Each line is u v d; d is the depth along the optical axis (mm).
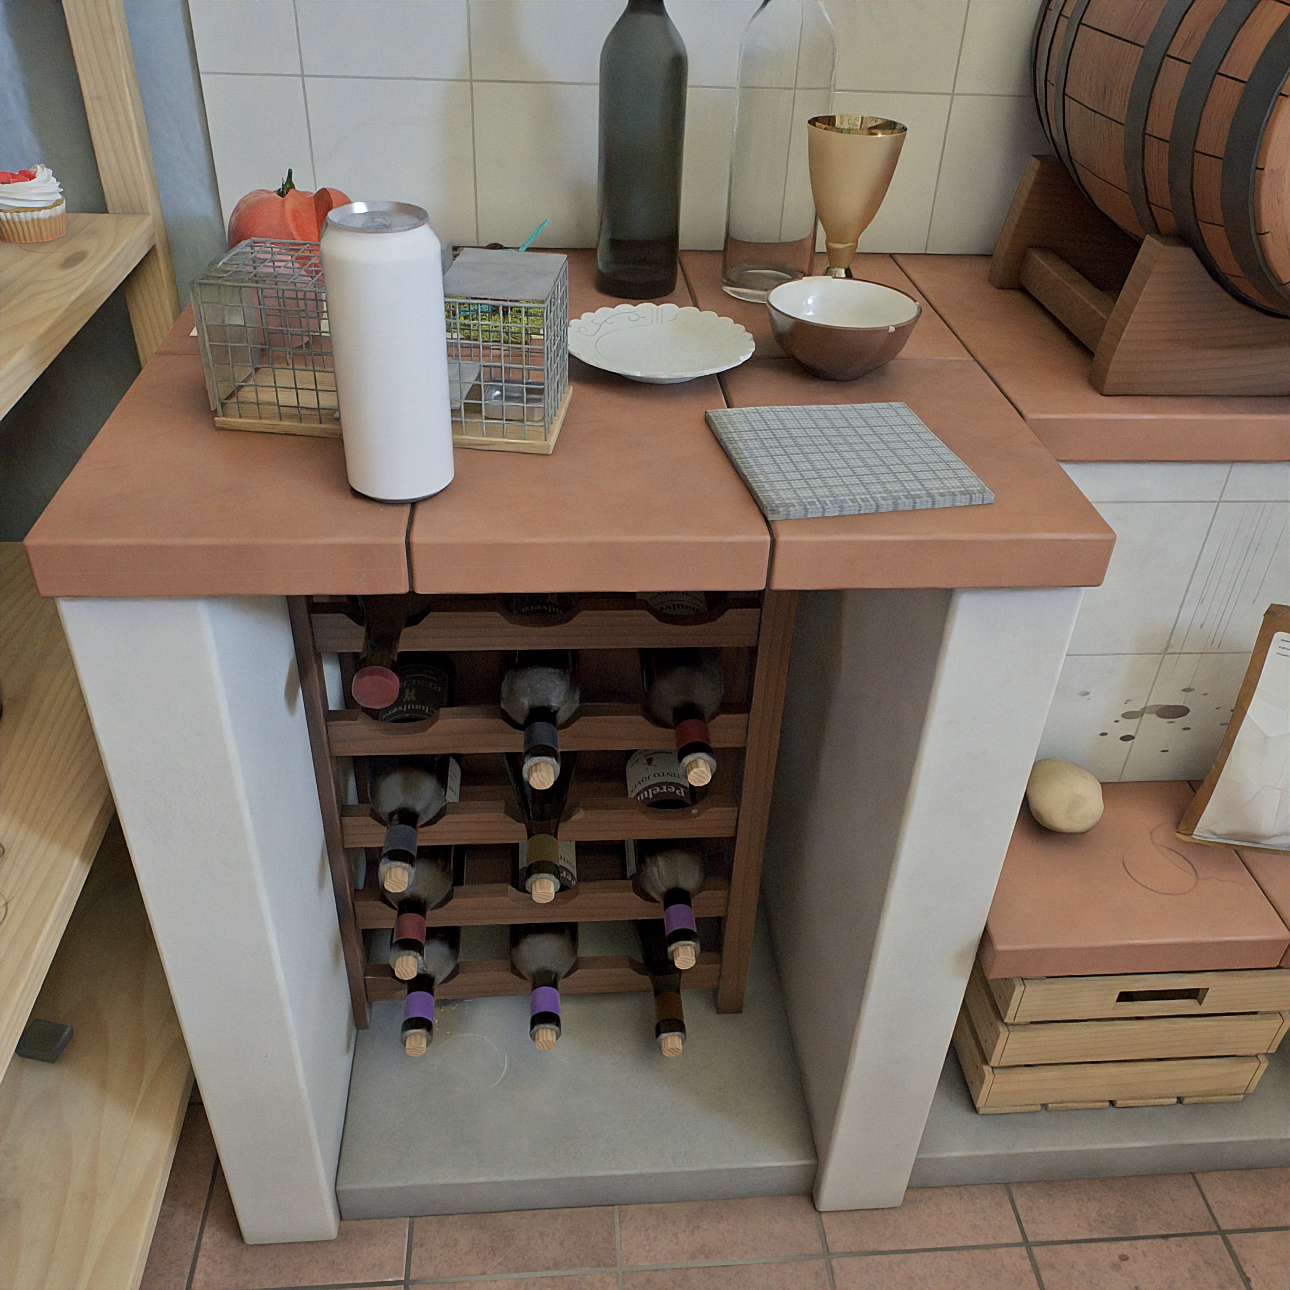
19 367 791
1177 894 1002
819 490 745
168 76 1057
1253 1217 1211
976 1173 1212
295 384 777
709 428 833
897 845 902
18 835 895
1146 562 975
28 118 1067
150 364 887
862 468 772
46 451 1250
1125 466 921
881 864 943
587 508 729
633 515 724
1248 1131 1224
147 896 865
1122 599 995
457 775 1287
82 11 975
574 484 755
